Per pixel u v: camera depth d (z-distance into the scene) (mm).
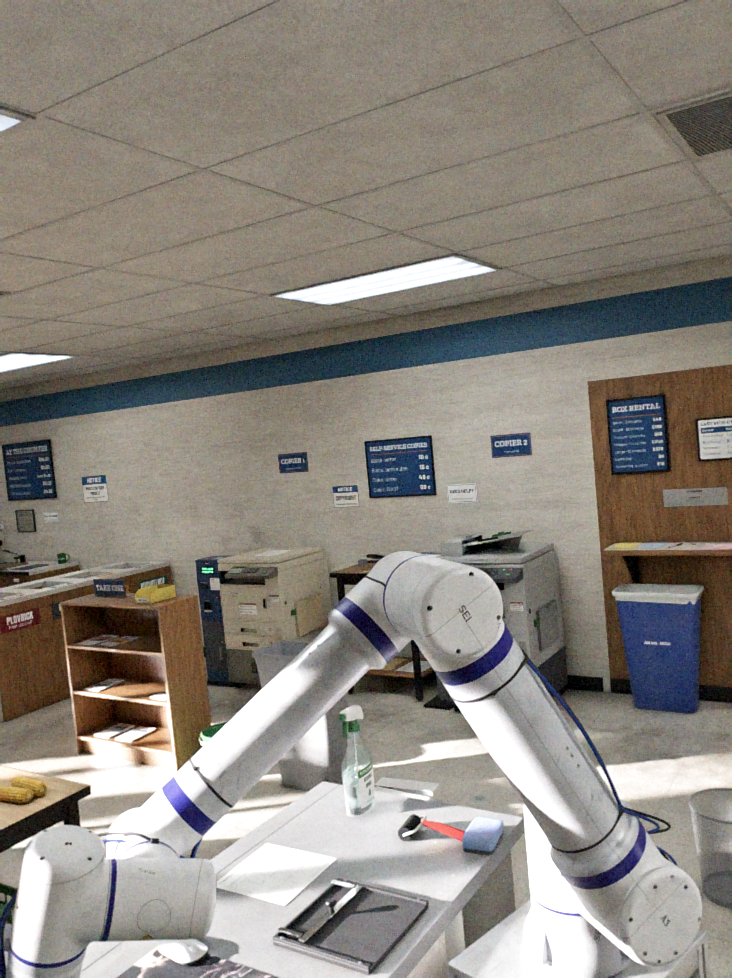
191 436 7367
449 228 3638
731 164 3071
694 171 3110
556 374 5531
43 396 8405
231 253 3722
